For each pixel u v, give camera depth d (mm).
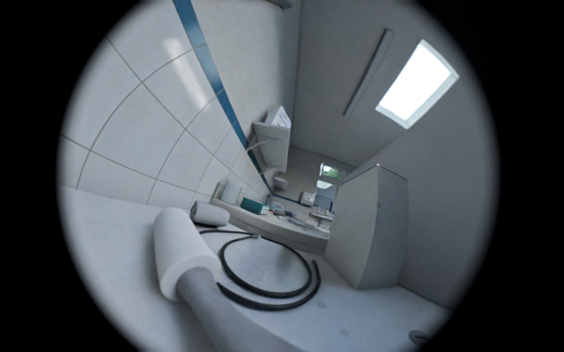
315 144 2220
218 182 416
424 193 187
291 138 2323
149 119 108
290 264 172
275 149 723
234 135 429
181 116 178
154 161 146
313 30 471
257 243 237
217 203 384
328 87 1028
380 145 1428
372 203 157
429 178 174
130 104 61
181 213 96
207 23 81
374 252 115
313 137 2041
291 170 2369
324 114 1448
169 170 191
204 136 276
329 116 1444
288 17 281
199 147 271
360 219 176
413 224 201
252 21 164
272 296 74
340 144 1907
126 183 89
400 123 907
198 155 277
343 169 2349
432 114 141
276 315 52
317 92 1155
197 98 196
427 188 178
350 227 199
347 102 1100
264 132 582
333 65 750
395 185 152
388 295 63
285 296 77
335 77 871
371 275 101
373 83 707
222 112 308
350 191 253
